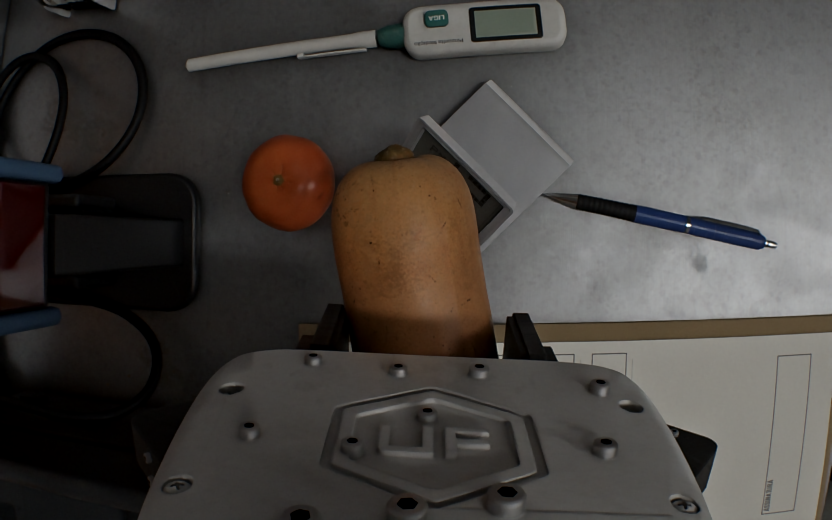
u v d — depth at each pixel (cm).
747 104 35.2
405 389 13.2
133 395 40.0
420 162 20.6
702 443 15.5
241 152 38.7
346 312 21.4
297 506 8.7
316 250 38.3
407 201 19.7
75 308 40.3
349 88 37.8
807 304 35.0
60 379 40.6
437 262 19.9
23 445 28.8
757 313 35.4
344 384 13.3
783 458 35.0
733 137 35.3
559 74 36.4
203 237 39.1
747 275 35.5
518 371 14.4
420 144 30.5
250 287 38.8
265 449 10.8
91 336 40.2
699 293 35.8
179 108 39.1
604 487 10.0
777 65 34.9
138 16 39.3
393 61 37.5
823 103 34.6
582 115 36.4
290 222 35.3
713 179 35.6
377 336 20.2
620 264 36.3
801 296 35.1
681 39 35.5
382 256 19.7
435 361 14.8
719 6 35.2
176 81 39.1
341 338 20.2
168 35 39.1
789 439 34.9
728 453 35.4
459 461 10.8
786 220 35.1
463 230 20.6
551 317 36.8
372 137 37.7
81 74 39.9
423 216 19.8
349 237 20.2
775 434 35.0
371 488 9.7
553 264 36.8
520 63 36.7
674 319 36.0
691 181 35.7
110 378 40.1
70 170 40.1
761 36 34.9
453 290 20.2
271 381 13.4
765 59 34.9
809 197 34.9
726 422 35.4
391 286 19.8
